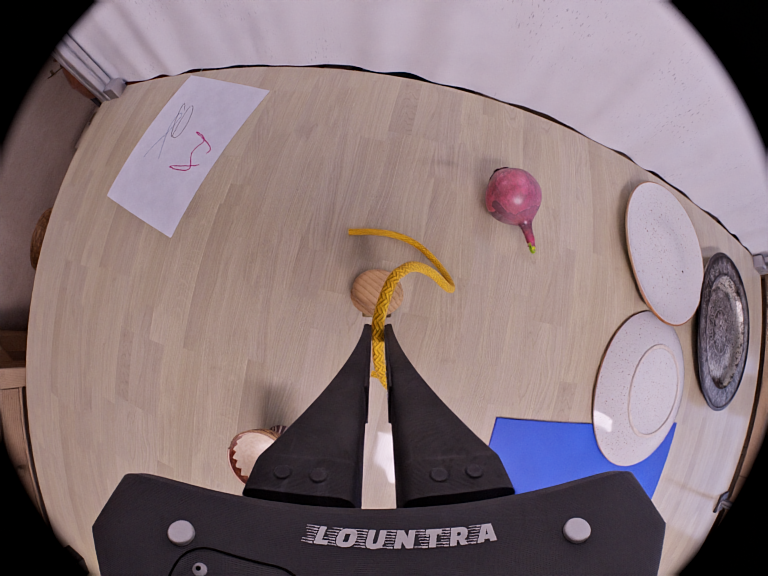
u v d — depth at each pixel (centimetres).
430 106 37.4
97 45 24.7
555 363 33.5
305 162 35.8
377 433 32.1
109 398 31.1
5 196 46.0
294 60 37.0
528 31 24.1
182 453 30.8
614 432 30.3
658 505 30.4
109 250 33.8
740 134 17.4
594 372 33.5
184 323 33.0
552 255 35.2
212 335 32.9
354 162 36.0
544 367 33.4
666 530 29.3
